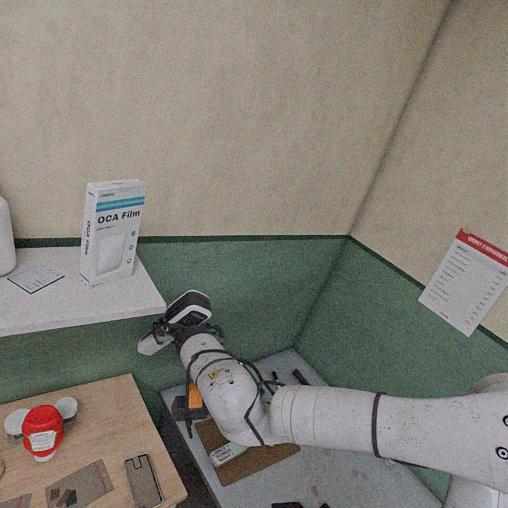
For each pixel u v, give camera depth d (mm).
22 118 435
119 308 493
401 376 1079
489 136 836
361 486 929
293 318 1344
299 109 767
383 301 1140
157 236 719
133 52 482
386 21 770
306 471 930
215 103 628
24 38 388
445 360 958
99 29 434
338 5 659
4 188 469
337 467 972
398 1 756
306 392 333
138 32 468
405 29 829
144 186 505
